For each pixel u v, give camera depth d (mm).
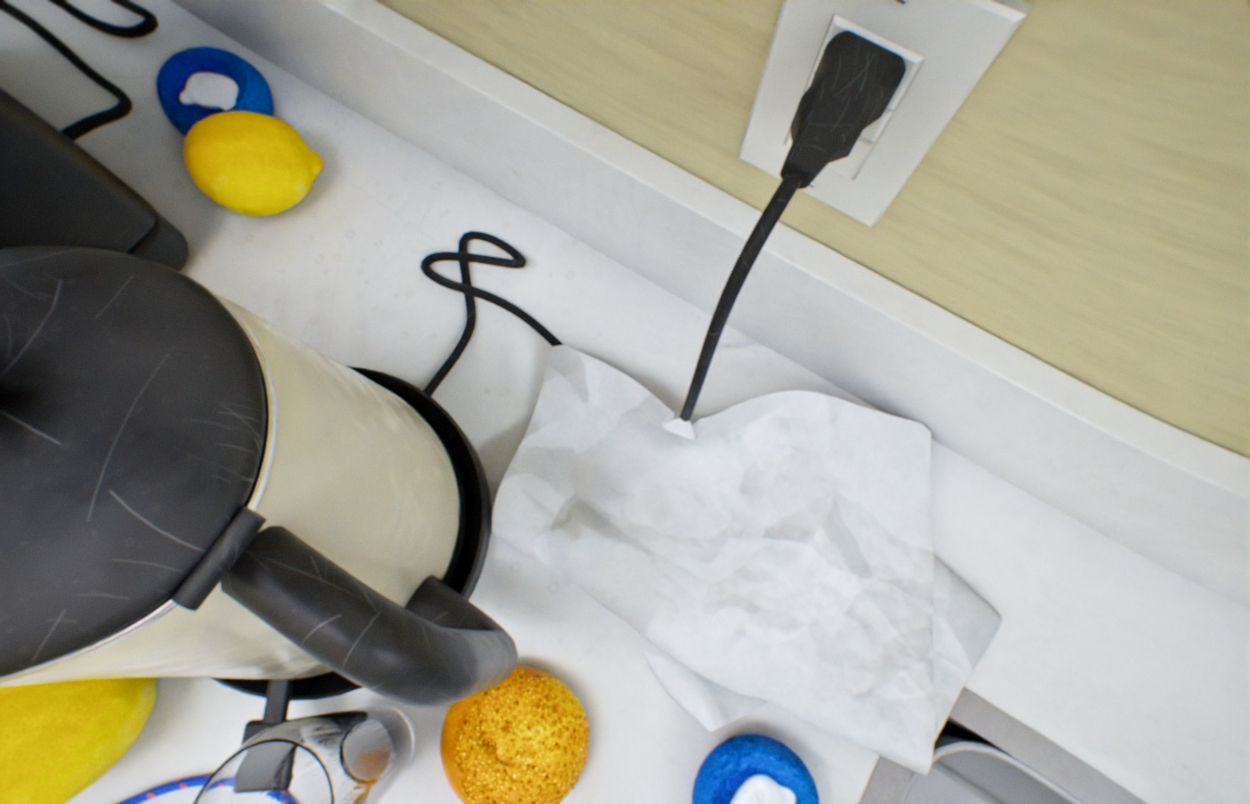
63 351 197
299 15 411
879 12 227
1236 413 306
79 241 375
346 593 199
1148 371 308
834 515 373
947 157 267
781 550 371
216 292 444
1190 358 291
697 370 304
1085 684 391
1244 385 291
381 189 467
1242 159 220
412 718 378
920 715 359
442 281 440
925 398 389
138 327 201
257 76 460
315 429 230
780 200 230
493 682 266
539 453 403
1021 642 396
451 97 393
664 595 366
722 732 379
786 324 403
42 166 345
